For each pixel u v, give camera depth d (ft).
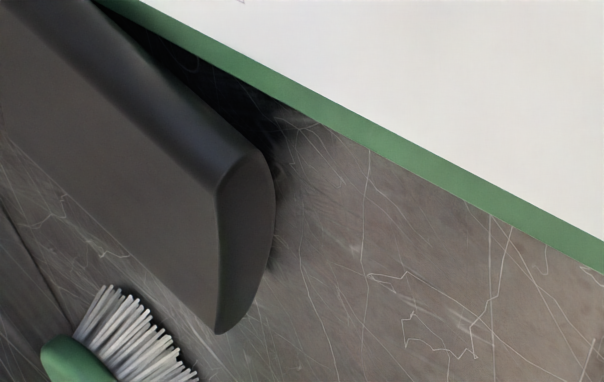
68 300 1.633
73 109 0.871
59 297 1.664
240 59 0.747
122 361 1.367
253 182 0.795
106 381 1.305
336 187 0.786
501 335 0.751
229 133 0.762
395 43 0.603
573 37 0.501
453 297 0.766
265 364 1.161
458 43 0.563
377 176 0.734
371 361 0.947
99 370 1.303
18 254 1.593
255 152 0.763
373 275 0.835
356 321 0.915
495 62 0.552
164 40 0.835
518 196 0.612
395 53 0.609
